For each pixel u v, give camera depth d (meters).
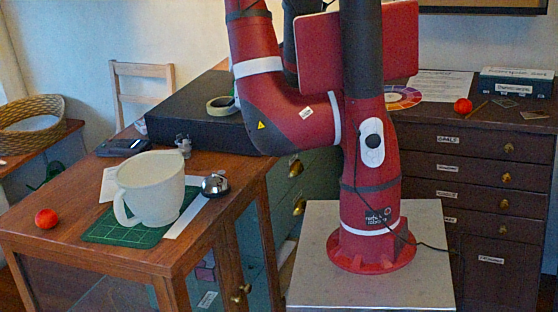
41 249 1.650
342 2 1.165
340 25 1.206
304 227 1.555
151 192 1.502
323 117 1.299
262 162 1.848
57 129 3.192
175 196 1.548
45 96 3.375
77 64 3.239
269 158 1.866
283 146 1.309
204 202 1.680
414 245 1.426
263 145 1.315
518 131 1.966
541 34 2.211
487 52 2.323
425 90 2.244
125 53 3.066
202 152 1.948
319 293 1.330
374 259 1.382
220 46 2.811
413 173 2.199
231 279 1.763
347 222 1.373
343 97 1.311
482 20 2.275
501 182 2.073
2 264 3.103
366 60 1.199
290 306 1.304
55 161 3.477
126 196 1.528
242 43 1.298
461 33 2.330
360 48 1.188
